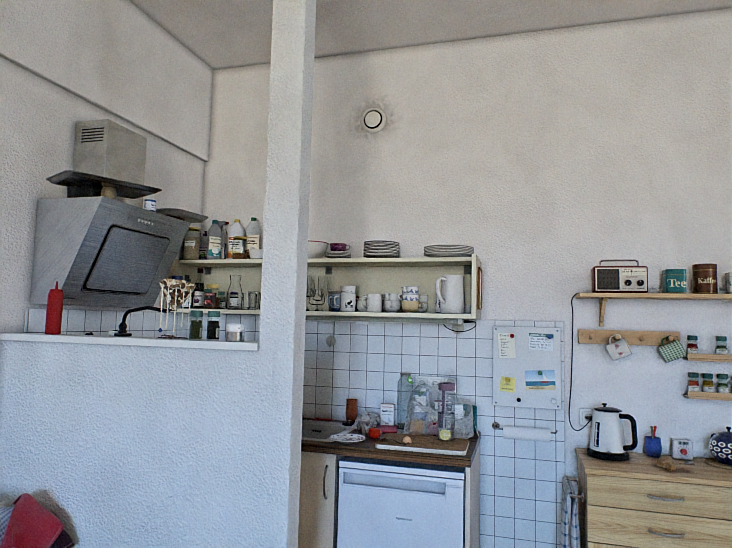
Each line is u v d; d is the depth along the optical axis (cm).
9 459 203.4
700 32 271.4
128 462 188.9
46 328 208.5
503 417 280.1
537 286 282.0
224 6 277.7
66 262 218.7
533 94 291.5
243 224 333.3
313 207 321.3
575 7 271.2
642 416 263.0
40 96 227.2
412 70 311.9
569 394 273.0
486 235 291.6
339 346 308.1
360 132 317.3
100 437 193.1
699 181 265.4
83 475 193.6
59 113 236.6
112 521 188.5
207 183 343.1
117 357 194.1
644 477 223.1
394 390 297.1
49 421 199.9
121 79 269.1
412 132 308.5
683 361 260.2
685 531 218.0
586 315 274.1
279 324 177.8
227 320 329.5
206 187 343.1
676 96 271.8
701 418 256.0
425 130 306.5
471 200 295.6
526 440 275.9
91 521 190.9
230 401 180.2
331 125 322.9
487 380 283.9
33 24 220.6
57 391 200.1
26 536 172.4
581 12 275.4
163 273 272.1
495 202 291.9
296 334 178.3
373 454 236.8
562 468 270.0
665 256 266.5
